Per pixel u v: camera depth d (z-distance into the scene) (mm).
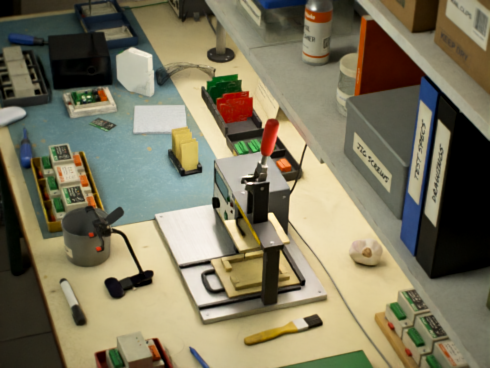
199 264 2322
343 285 2306
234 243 2213
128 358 2024
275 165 2411
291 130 2791
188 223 2440
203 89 2880
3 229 3896
